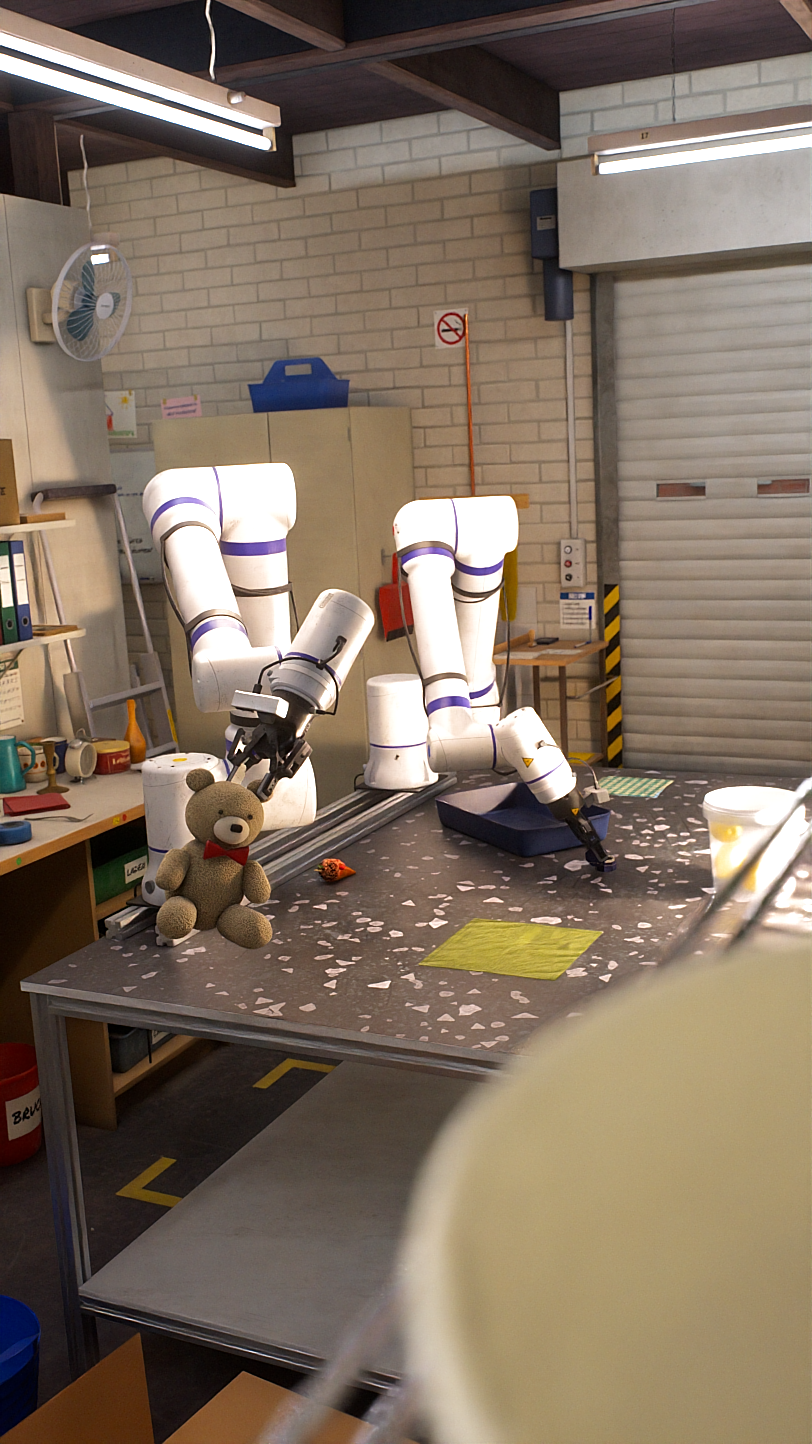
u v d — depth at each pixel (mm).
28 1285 3168
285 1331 2574
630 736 5698
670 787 3822
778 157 4752
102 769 4124
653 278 5304
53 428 4514
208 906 2119
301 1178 3110
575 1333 227
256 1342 2573
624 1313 238
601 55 4887
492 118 4834
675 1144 253
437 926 2819
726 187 4842
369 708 3786
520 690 5923
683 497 5416
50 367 4490
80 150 5971
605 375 5427
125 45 4195
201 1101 4025
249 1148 3256
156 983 2590
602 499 5527
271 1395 2364
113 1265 2812
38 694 4500
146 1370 2853
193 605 2447
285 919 2907
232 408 6262
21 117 4392
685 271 5251
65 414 4563
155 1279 2757
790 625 5336
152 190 6225
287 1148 3247
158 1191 3545
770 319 5152
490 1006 2408
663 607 5533
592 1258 234
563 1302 225
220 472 2748
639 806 3644
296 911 2954
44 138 4423
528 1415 207
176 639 5944
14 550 4033
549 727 5905
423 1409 278
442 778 3863
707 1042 258
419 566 3287
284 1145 3262
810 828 652
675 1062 253
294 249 5982
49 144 4445
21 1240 3353
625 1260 242
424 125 5634
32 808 3718
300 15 3681
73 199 6408
